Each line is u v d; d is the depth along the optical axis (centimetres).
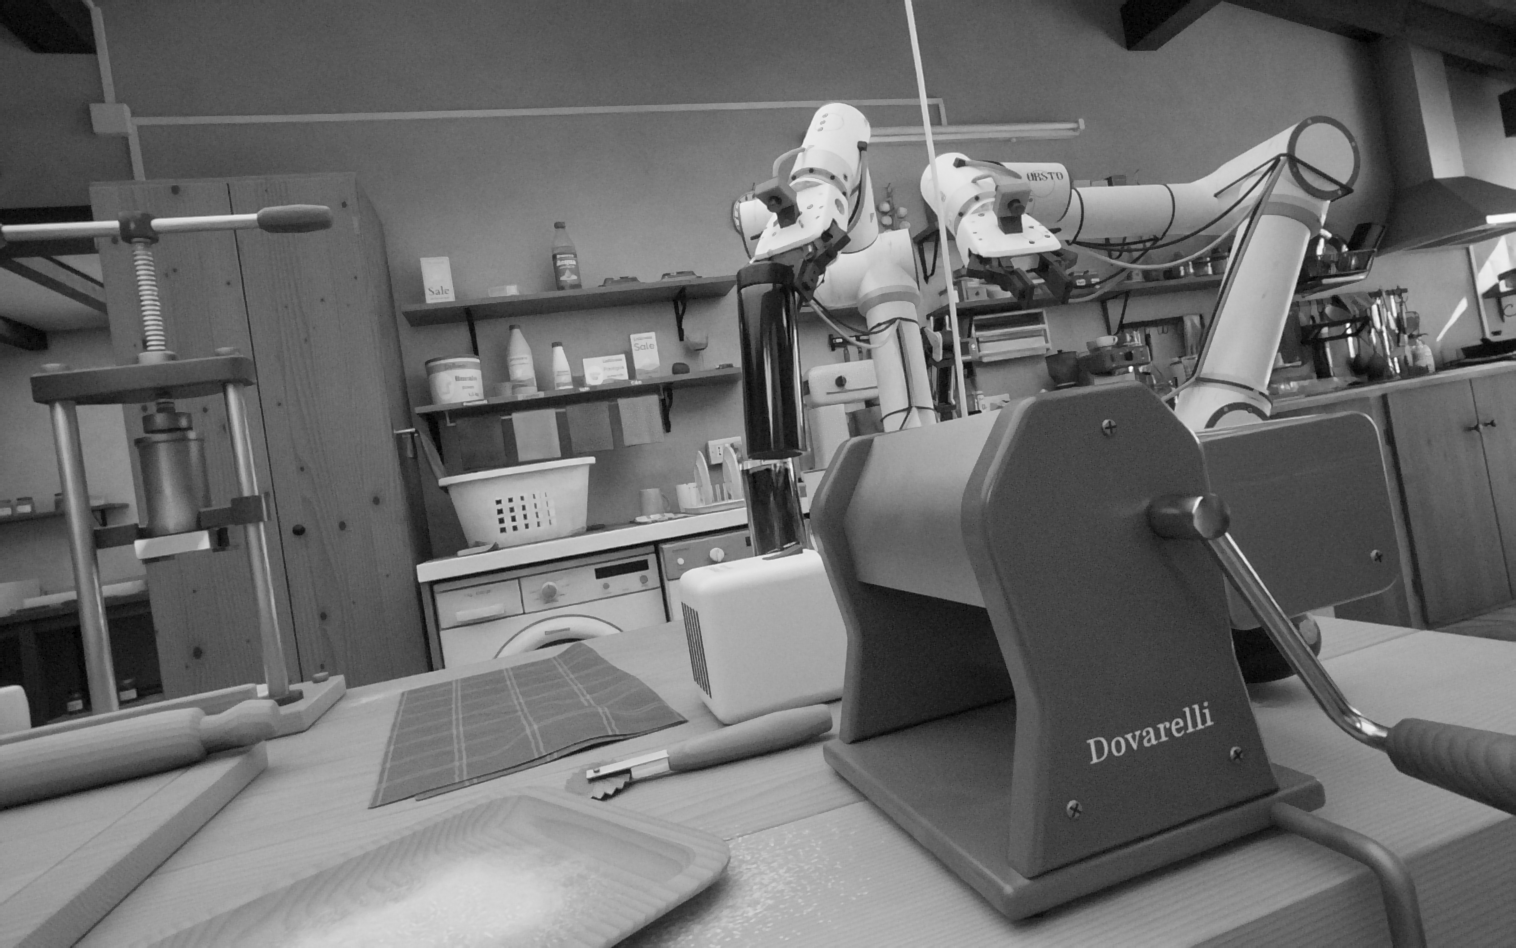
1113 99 366.8
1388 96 409.7
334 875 38.8
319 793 55.9
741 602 55.8
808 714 49.7
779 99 320.4
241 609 216.6
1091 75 364.3
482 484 232.2
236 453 79.6
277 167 267.8
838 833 37.0
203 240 220.6
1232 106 386.5
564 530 241.7
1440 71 402.1
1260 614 28.5
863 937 28.5
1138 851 28.6
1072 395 29.2
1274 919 26.4
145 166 257.2
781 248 97.0
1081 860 28.2
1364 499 33.4
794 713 49.7
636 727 58.4
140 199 217.2
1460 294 420.8
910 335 147.8
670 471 297.3
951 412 271.5
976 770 37.4
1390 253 399.2
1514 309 431.4
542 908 33.8
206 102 263.4
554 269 279.9
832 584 45.1
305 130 271.1
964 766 38.1
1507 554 315.9
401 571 228.4
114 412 500.6
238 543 84.0
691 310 304.0
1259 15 395.6
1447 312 417.2
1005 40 352.6
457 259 281.7
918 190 334.9
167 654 211.2
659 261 302.0
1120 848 28.6
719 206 310.0
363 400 228.9
